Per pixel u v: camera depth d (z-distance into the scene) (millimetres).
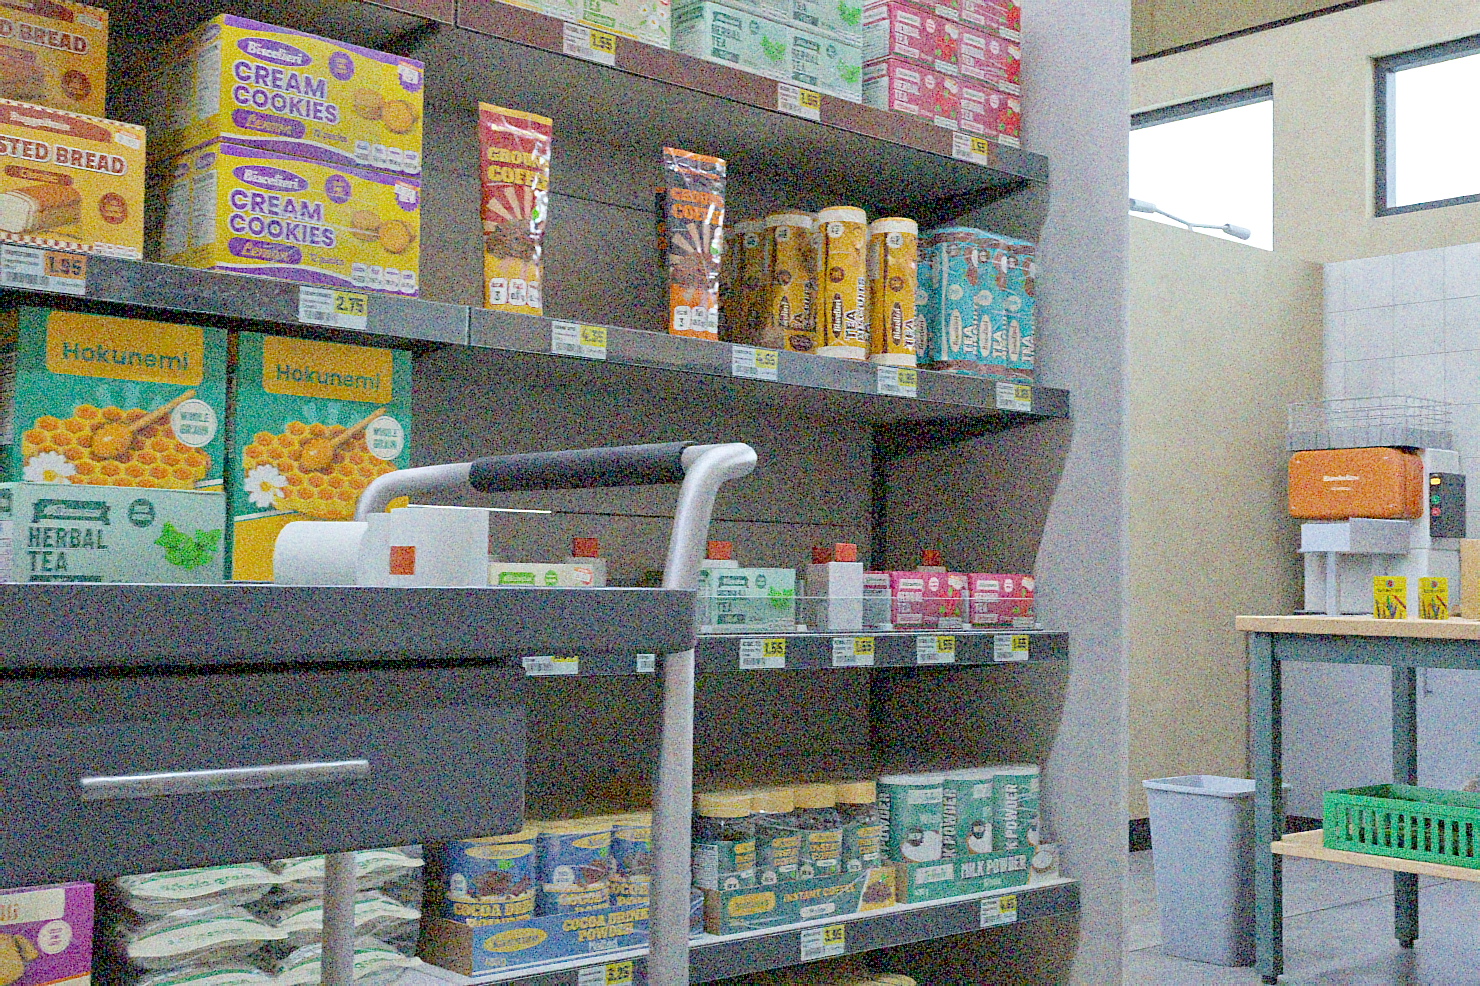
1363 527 4105
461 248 2188
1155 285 6080
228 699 865
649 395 2329
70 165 1512
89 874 816
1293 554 6635
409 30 1862
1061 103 2480
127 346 1540
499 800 971
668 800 1055
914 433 2632
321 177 1672
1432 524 6151
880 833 2156
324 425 1669
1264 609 6484
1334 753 6092
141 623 830
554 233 2286
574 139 2313
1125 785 2351
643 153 2381
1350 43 6818
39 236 1492
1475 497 6353
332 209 1679
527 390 2248
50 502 1016
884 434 2679
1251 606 6425
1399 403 6589
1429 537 6178
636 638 1033
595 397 2322
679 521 1078
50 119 1502
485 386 2205
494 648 965
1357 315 6735
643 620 1037
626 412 2357
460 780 954
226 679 865
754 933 1972
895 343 2227
